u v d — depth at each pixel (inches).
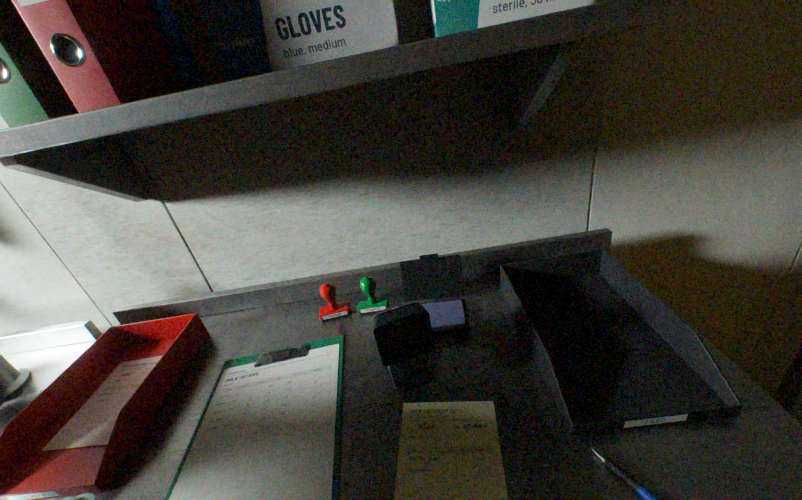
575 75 24.16
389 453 16.89
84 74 15.50
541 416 17.12
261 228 29.62
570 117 25.54
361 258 31.24
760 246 31.24
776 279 33.08
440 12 16.68
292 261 31.29
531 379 19.05
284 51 17.35
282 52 17.37
